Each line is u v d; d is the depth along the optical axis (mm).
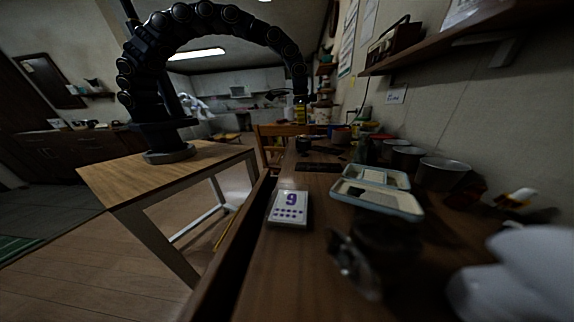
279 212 234
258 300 140
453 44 227
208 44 2330
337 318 126
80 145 1297
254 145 2916
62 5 1095
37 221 1157
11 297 674
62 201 1407
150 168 460
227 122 4272
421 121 390
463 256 167
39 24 1187
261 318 129
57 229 1063
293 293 144
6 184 1668
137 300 636
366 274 115
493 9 164
